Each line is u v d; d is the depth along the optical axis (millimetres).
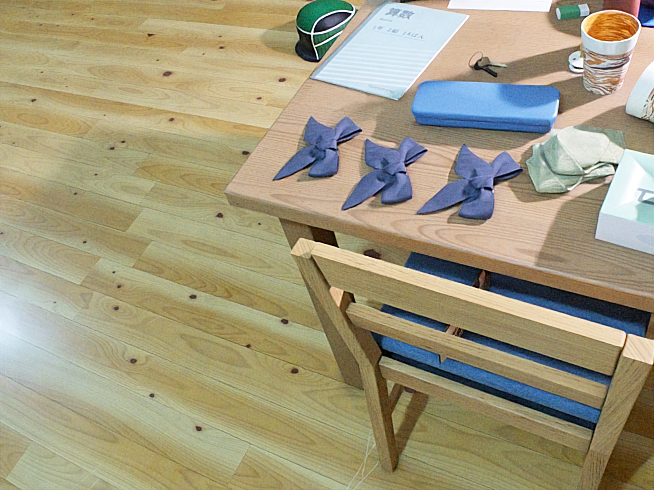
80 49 2783
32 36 2967
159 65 2558
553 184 825
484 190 839
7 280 1947
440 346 834
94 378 1649
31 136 2424
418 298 721
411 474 1335
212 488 1400
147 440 1506
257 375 1561
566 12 1062
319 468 1382
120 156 2226
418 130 964
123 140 2283
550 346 673
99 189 2135
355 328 941
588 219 798
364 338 985
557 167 824
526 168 873
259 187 954
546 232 798
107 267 1895
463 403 1029
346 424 1435
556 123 916
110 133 2327
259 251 1816
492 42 1067
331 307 875
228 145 2144
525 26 1078
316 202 911
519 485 1277
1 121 2540
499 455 1323
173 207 2004
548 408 1013
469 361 835
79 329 1765
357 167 939
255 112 2230
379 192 899
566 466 1281
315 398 1491
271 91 2290
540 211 821
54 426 1580
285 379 1539
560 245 782
